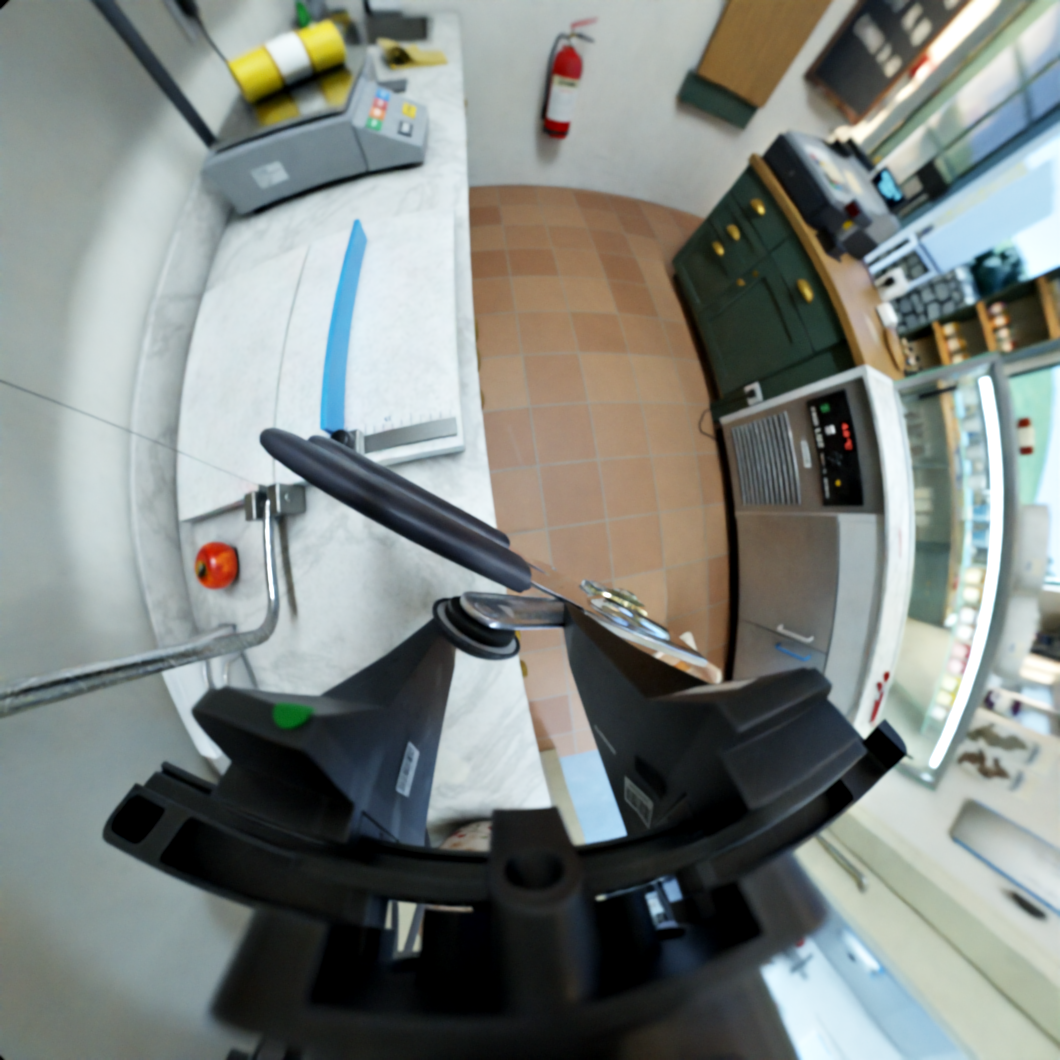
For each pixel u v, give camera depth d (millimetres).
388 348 265
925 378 360
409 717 57
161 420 201
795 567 911
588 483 1261
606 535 1283
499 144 765
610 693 68
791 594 935
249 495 223
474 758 336
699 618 1379
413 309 265
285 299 231
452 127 255
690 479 1330
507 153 835
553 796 980
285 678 292
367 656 311
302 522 292
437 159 264
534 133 712
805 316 596
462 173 277
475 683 331
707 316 1093
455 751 332
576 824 800
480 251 1120
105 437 124
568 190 1148
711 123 544
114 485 142
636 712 56
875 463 509
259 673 284
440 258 263
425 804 55
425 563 317
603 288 1224
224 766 211
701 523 1350
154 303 141
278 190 191
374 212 263
